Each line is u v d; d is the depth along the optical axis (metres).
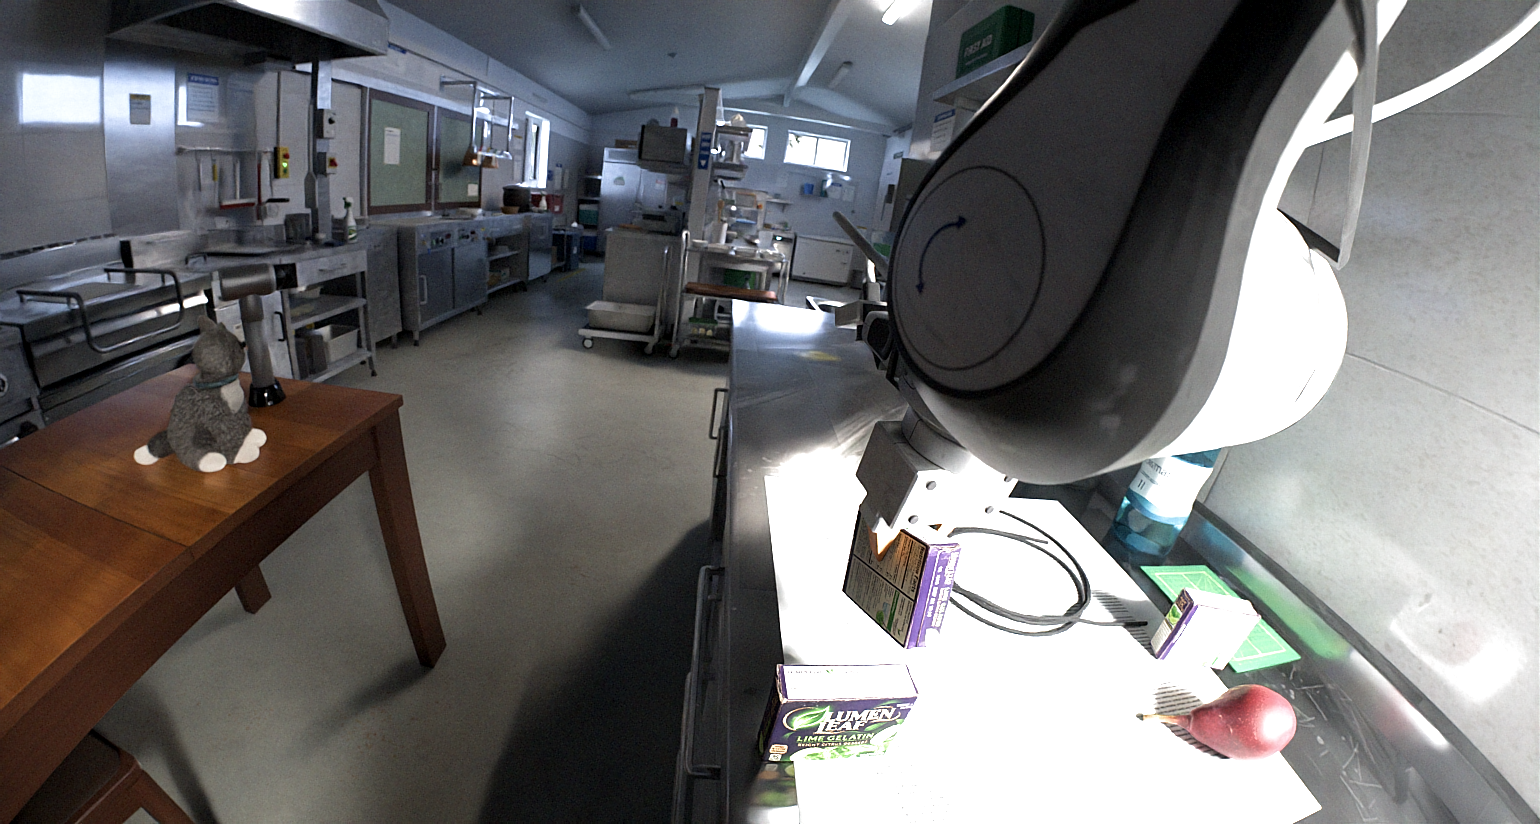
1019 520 0.603
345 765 0.850
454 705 1.078
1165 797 0.248
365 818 0.759
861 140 8.945
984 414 0.108
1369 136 0.058
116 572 0.382
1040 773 0.280
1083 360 0.085
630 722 1.138
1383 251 0.336
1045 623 0.423
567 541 1.770
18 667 0.227
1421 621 0.256
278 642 1.085
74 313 0.962
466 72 4.277
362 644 1.170
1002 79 1.009
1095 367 0.084
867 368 1.180
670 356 3.903
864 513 0.301
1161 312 0.075
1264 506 0.489
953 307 0.108
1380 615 0.304
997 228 0.096
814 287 8.780
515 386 3.032
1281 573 0.434
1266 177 0.062
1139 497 0.555
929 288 0.115
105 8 1.056
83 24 0.988
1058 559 0.523
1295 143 0.059
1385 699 0.257
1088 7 0.080
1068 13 0.085
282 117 2.346
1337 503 0.385
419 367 3.114
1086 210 0.081
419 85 3.665
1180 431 0.092
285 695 0.953
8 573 0.300
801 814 0.256
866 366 1.195
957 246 0.106
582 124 8.236
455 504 1.853
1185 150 0.066
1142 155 0.073
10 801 0.163
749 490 0.612
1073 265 0.084
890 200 1.899
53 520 0.400
